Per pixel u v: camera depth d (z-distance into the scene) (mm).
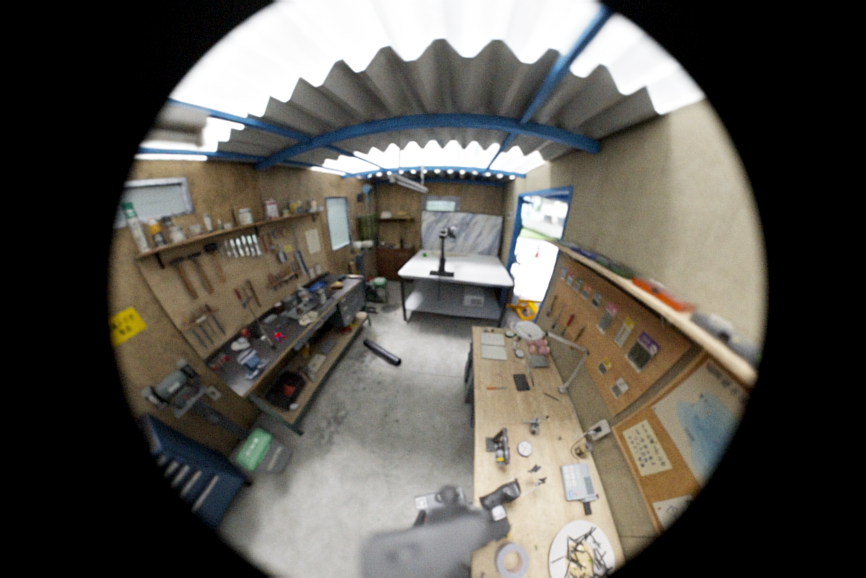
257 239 1092
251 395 682
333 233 2338
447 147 1374
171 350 431
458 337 2467
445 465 1016
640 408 370
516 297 3582
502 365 1163
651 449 258
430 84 479
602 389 602
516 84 397
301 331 1201
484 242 3182
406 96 614
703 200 193
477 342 1385
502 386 1003
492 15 165
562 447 596
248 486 497
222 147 485
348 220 2622
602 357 659
